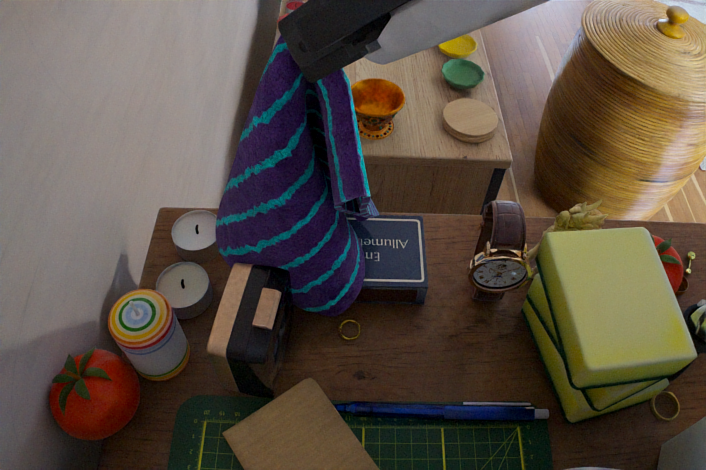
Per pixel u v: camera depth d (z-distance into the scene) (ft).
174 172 1.944
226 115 2.772
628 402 1.112
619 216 4.402
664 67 3.483
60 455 1.112
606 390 0.986
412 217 1.375
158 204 1.782
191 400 1.160
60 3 1.066
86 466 1.237
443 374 1.215
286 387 1.193
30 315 1.011
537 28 6.561
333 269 1.147
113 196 1.414
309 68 0.830
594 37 3.715
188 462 1.080
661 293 0.988
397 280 1.267
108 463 1.079
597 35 3.724
